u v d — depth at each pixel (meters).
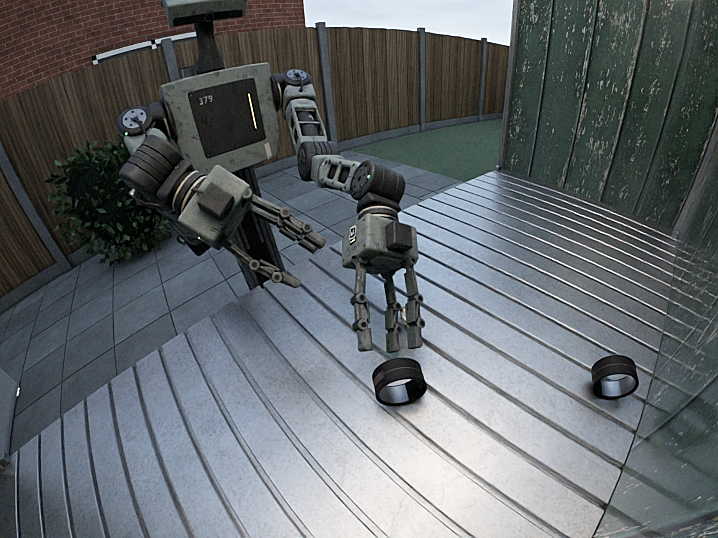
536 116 0.947
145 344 1.380
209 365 0.432
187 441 0.330
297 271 0.627
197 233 0.305
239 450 0.333
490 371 0.447
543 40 0.773
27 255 1.569
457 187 0.985
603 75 0.727
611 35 0.641
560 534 0.276
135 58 1.692
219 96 0.556
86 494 0.234
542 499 0.304
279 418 0.387
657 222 0.855
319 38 2.961
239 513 0.273
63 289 1.742
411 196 2.818
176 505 0.266
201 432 0.344
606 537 0.235
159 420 0.345
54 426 0.290
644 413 0.371
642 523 0.193
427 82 4.646
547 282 0.611
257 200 0.346
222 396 0.392
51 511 0.197
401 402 0.402
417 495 0.322
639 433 0.344
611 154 0.850
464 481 0.325
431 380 0.435
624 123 0.769
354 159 3.810
